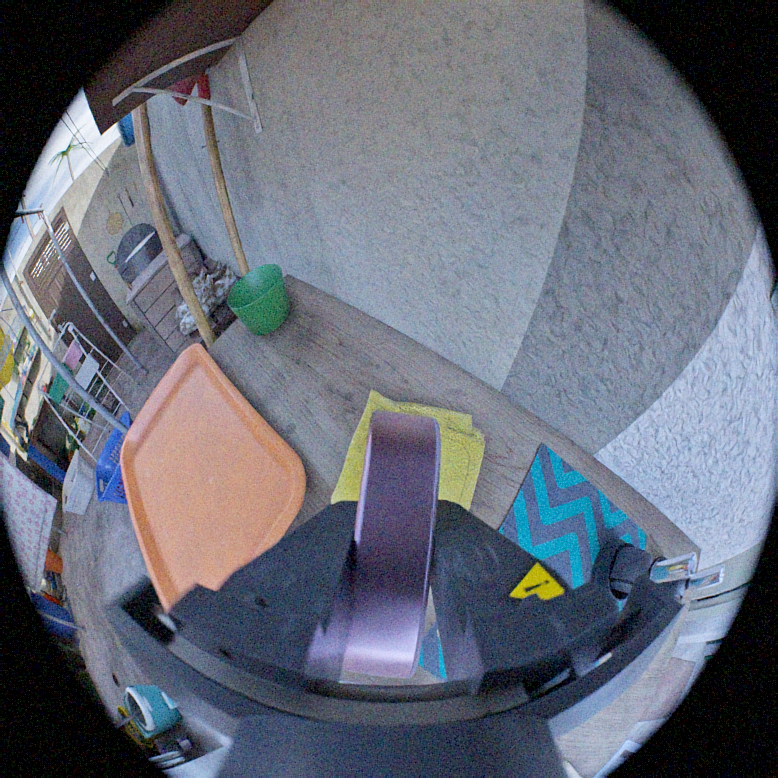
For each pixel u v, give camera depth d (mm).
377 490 84
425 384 304
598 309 140
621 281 112
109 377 1737
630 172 63
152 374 1549
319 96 153
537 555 186
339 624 51
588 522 189
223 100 196
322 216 289
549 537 192
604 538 174
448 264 222
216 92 184
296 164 243
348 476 222
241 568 55
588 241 117
